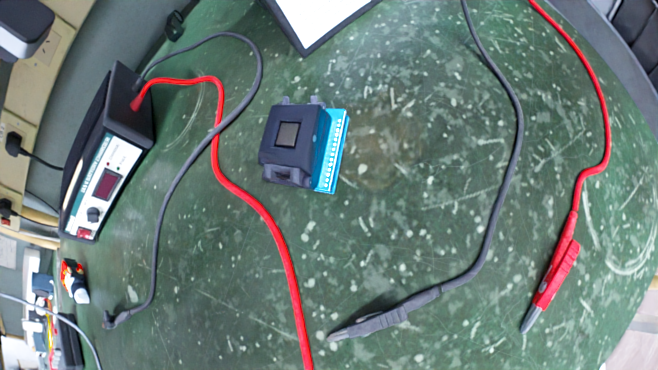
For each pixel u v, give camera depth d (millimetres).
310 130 118
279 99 179
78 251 307
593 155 82
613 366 275
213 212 176
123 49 334
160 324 171
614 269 61
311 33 164
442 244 112
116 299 211
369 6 166
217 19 264
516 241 96
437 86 134
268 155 125
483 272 100
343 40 171
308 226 143
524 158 103
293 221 148
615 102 76
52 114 294
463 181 115
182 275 173
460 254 107
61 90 285
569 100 95
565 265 71
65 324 238
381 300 116
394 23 158
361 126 147
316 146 123
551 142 97
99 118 196
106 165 206
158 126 249
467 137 120
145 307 178
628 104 69
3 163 184
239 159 179
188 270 172
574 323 68
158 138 241
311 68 175
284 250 140
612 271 62
